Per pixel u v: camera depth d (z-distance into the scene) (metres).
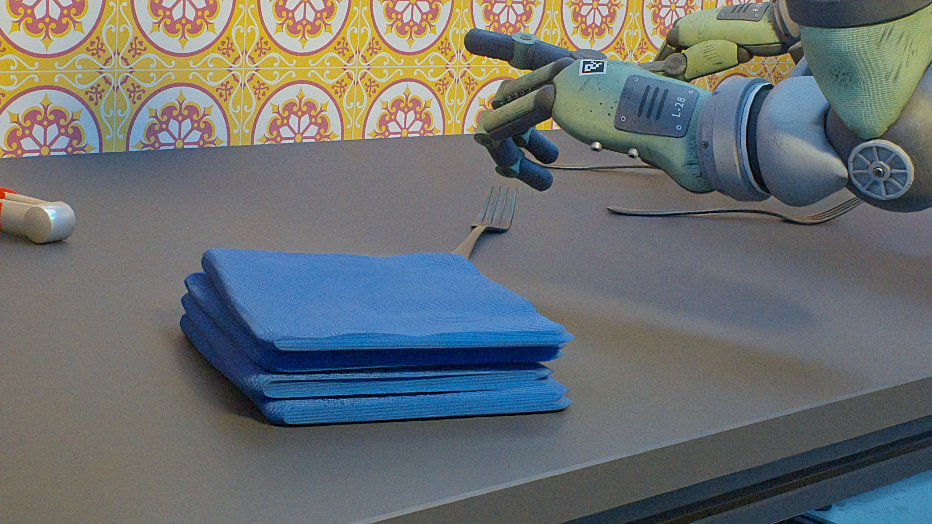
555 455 0.650
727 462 0.710
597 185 1.342
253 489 0.587
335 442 0.646
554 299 0.921
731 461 0.712
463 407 0.687
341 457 0.629
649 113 0.855
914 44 0.742
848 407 0.770
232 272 0.738
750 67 1.901
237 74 1.404
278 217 1.104
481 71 1.604
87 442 0.624
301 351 0.662
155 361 0.740
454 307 0.727
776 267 1.058
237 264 0.754
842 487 0.801
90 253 0.952
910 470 0.844
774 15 1.291
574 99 0.871
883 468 0.824
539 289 0.944
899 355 0.850
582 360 0.796
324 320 0.678
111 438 0.631
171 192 1.169
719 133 0.824
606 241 1.104
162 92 1.356
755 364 0.812
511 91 0.925
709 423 0.707
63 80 1.290
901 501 2.808
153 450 0.621
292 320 0.669
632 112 0.858
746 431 0.715
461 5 1.567
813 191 0.801
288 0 1.425
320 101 1.473
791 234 1.182
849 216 1.280
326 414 0.663
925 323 0.928
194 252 0.976
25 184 1.159
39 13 1.263
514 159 0.957
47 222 0.959
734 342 0.853
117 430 0.641
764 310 0.932
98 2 1.297
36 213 0.962
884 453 0.839
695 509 0.733
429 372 0.685
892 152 0.766
